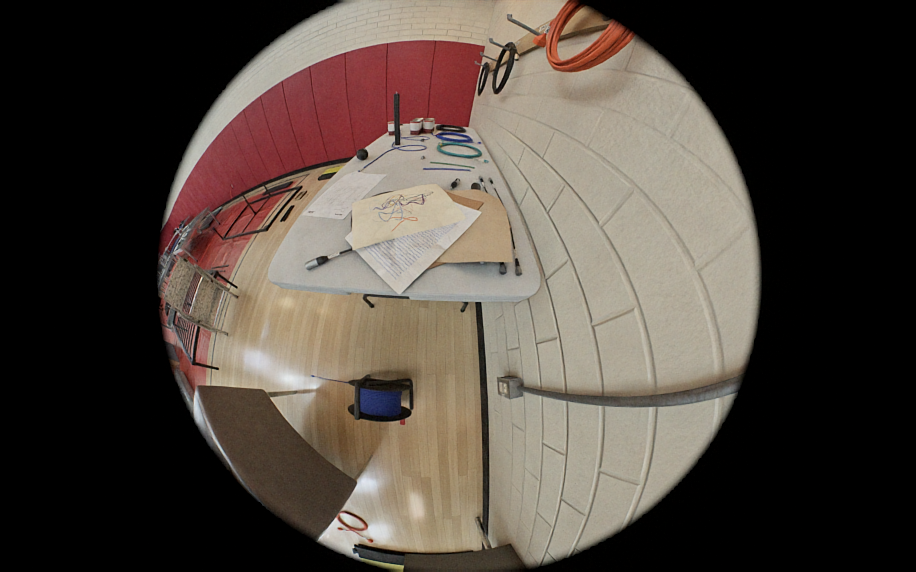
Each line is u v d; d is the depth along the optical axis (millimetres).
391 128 777
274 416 251
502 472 368
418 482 446
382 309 983
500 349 648
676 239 82
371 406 481
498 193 527
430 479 471
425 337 942
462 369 876
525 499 176
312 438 433
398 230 346
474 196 432
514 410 443
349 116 1313
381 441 568
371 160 580
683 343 62
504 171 653
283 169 1591
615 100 88
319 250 312
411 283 310
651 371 97
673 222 82
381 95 1171
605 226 206
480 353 896
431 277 323
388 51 590
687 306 66
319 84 656
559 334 319
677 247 81
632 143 106
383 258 316
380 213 367
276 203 1374
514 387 429
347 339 842
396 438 598
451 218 388
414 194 426
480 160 685
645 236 131
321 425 511
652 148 76
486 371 793
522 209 514
